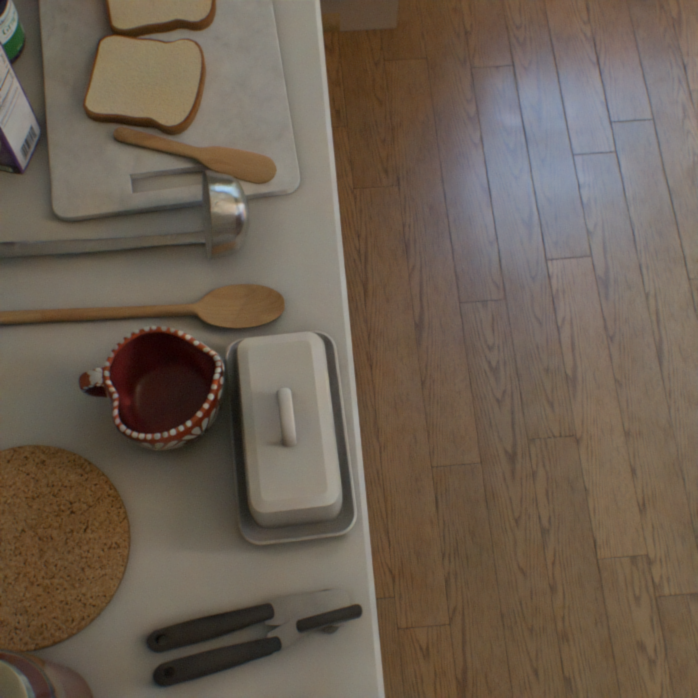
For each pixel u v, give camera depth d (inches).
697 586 64.20
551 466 66.70
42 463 35.78
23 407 36.88
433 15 79.06
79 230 39.42
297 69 42.24
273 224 39.70
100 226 39.50
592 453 67.07
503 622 63.16
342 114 75.74
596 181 74.24
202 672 33.28
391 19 77.59
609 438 67.46
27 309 38.22
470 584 63.92
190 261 39.07
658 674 62.29
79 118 40.71
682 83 77.39
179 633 33.64
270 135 40.64
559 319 70.36
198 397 36.91
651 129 75.90
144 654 33.99
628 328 70.25
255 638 34.26
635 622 63.34
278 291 38.71
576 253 72.17
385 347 69.35
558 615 63.38
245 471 34.25
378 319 70.05
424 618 63.13
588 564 64.53
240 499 35.33
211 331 38.08
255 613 33.95
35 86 41.65
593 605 63.64
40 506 35.25
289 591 34.82
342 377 37.57
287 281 38.87
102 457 36.31
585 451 67.11
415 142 75.04
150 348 36.43
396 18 77.53
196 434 34.82
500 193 73.71
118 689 33.59
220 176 37.01
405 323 70.00
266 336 35.60
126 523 35.11
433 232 72.49
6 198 39.83
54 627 33.85
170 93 40.62
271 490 33.58
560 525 65.36
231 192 36.65
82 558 34.66
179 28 42.27
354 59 77.47
